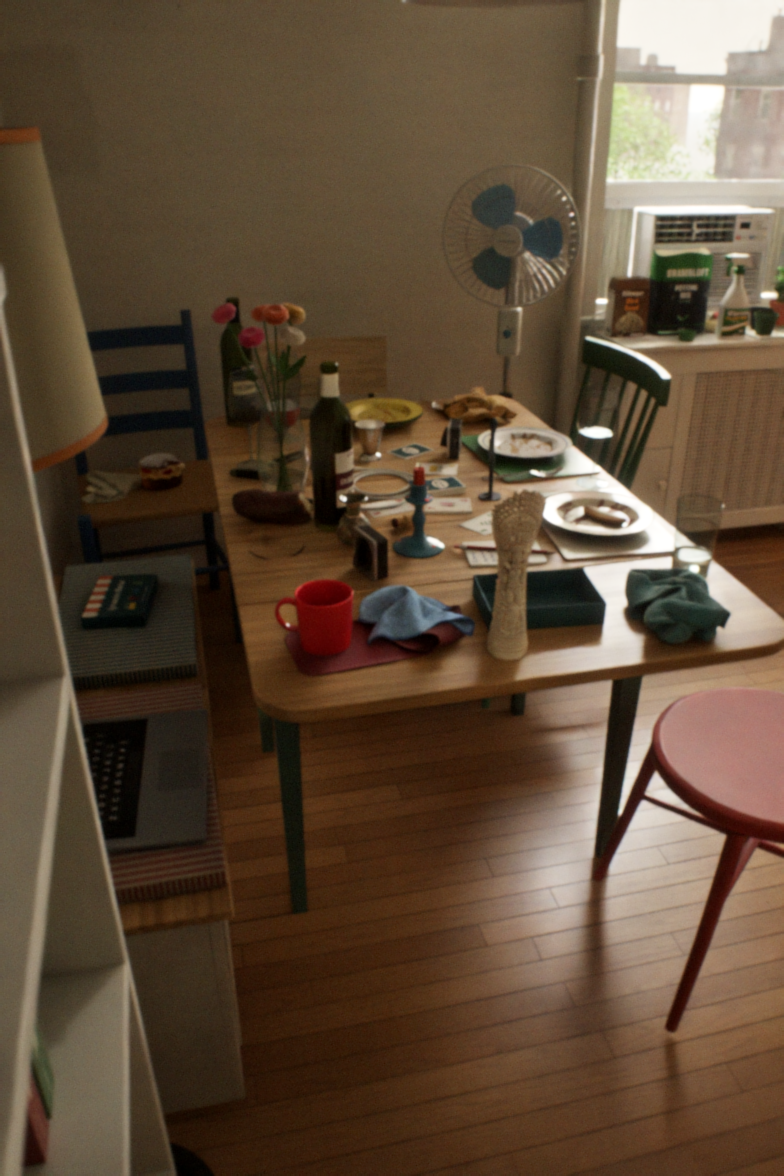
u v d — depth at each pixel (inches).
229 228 108.23
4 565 25.15
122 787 56.70
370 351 108.00
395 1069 61.13
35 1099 26.02
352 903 74.24
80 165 101.58
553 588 58.40
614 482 74.76
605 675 50.72
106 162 102.06
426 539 63.44
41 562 25.36
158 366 113.51
